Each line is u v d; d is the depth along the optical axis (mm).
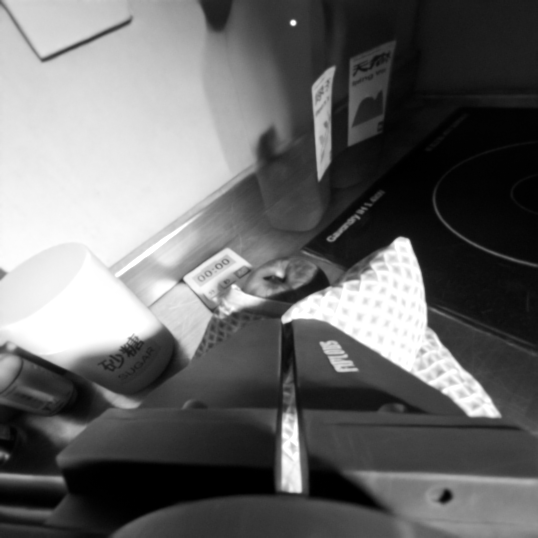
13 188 182
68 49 168
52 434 223
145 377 216
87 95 184
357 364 74
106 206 225
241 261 266
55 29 156
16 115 167
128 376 205
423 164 300
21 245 200
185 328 254
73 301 151
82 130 191
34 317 141
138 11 180
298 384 66
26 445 223
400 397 59
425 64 391
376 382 65
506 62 335
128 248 255
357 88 239
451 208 249
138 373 209
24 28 149
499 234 217
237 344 93
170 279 286
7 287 167
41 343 155
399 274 129
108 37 177
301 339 93
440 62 378
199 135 247
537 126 286
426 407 55
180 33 201
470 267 206
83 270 156
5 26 148
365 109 254
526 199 231
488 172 264
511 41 322
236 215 303
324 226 288
